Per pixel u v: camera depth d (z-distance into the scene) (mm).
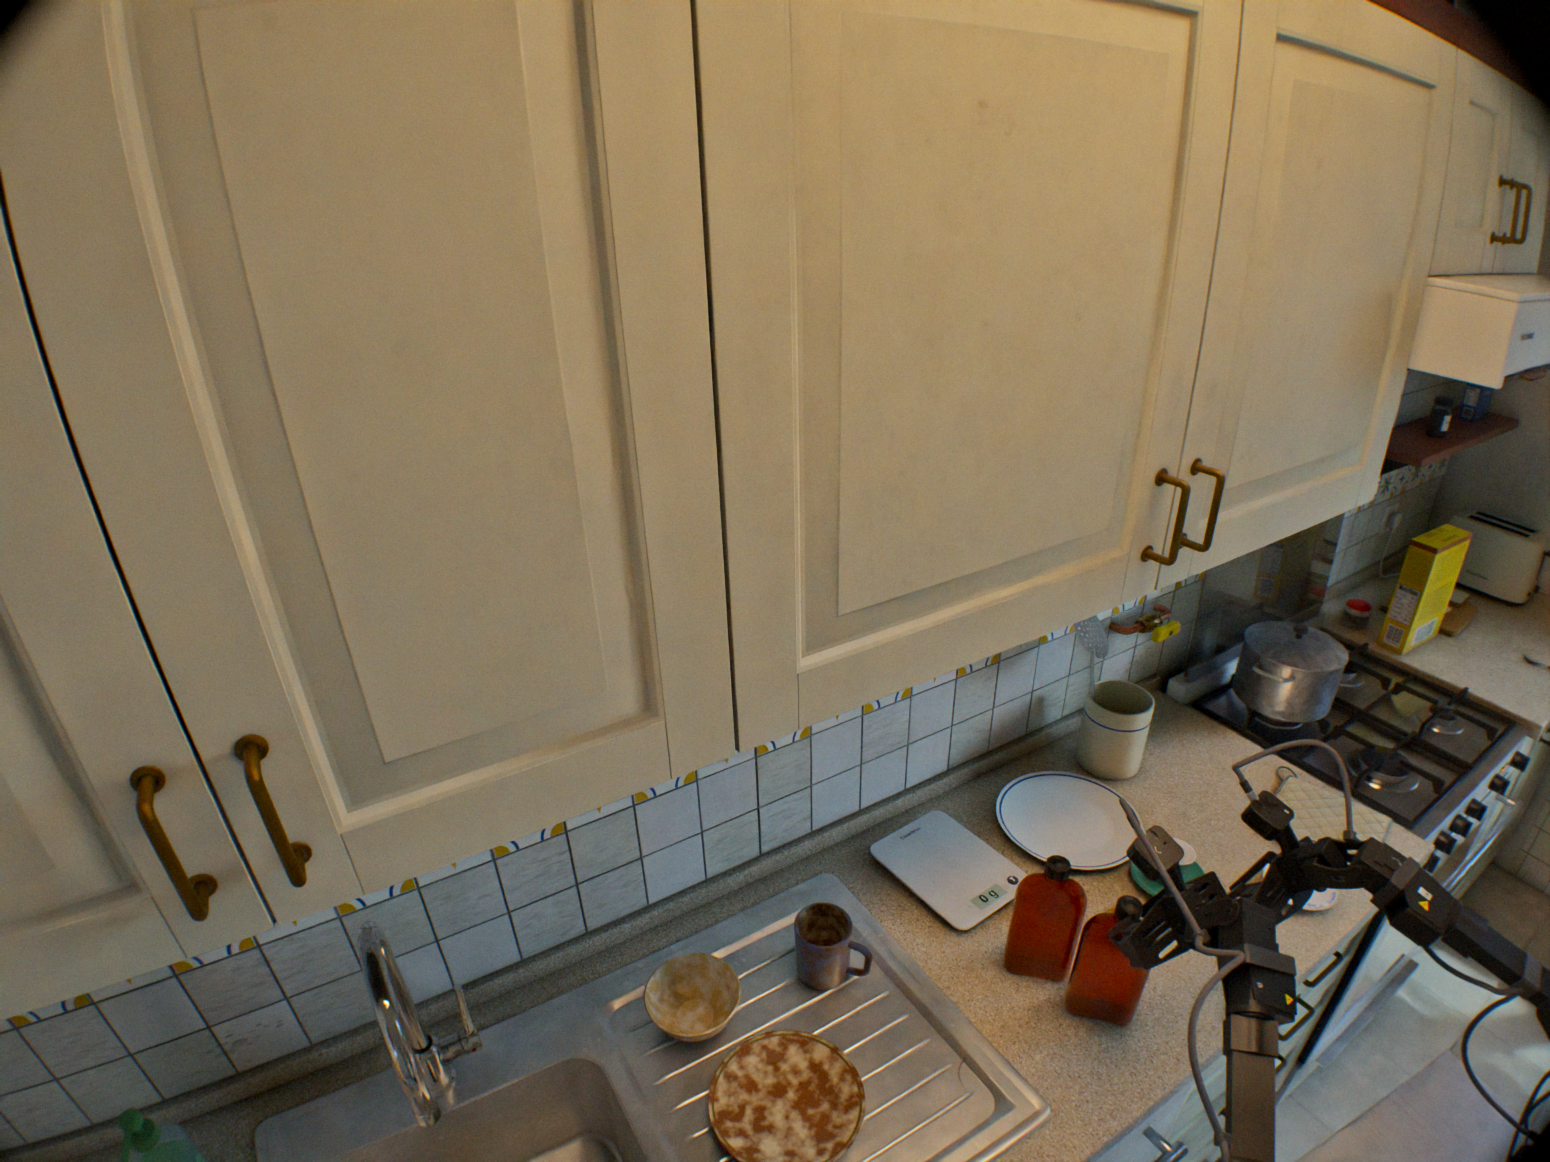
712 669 702
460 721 603
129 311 403
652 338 559
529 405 537
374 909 1003
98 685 465
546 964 1173
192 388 435
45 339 386
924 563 783
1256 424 987
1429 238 1054
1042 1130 945
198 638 486
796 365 627
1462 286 1053
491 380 518
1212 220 798
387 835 608
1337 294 976
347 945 1004
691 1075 1040
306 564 507
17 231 359
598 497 591
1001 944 1199
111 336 403
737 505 648
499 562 569
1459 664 1778
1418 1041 1855
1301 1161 1006
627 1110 993
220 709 510
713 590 669
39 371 390
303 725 544
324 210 433
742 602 689
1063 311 744
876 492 717
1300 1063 1664
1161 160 733
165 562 460
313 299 449
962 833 1383
